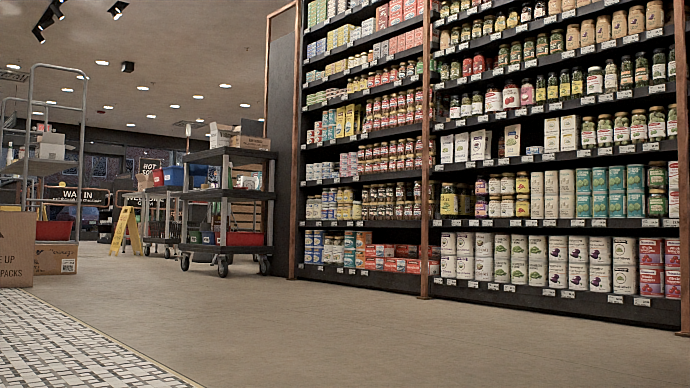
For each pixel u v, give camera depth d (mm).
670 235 2516
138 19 6625
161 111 11866
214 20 6621
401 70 3369
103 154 14079
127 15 6504
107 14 6482
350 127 3731
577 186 2457
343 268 3644
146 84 9644
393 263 3322
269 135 4510
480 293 2798
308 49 4162
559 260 2506
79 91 10223
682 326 2017
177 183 6534
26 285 3176
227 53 7862
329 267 3778
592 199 2481
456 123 2974
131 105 11331
